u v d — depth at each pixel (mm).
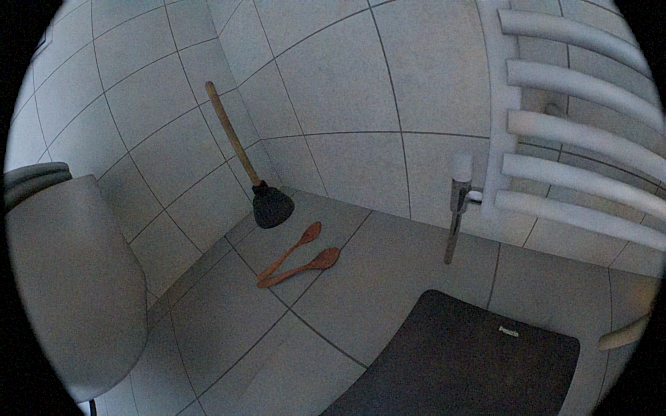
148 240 358
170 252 415
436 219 345
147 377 143
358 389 152
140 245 336
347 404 137
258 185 499
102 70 143
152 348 222
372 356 203
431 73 196
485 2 61
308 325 268
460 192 188
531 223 203
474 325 169
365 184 419
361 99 290
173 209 418
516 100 96
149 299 344
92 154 191
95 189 176
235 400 155
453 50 158
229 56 416
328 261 368
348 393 150
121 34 140
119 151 262
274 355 229
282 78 362
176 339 256
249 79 433
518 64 73
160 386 137
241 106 524
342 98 311
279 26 269
